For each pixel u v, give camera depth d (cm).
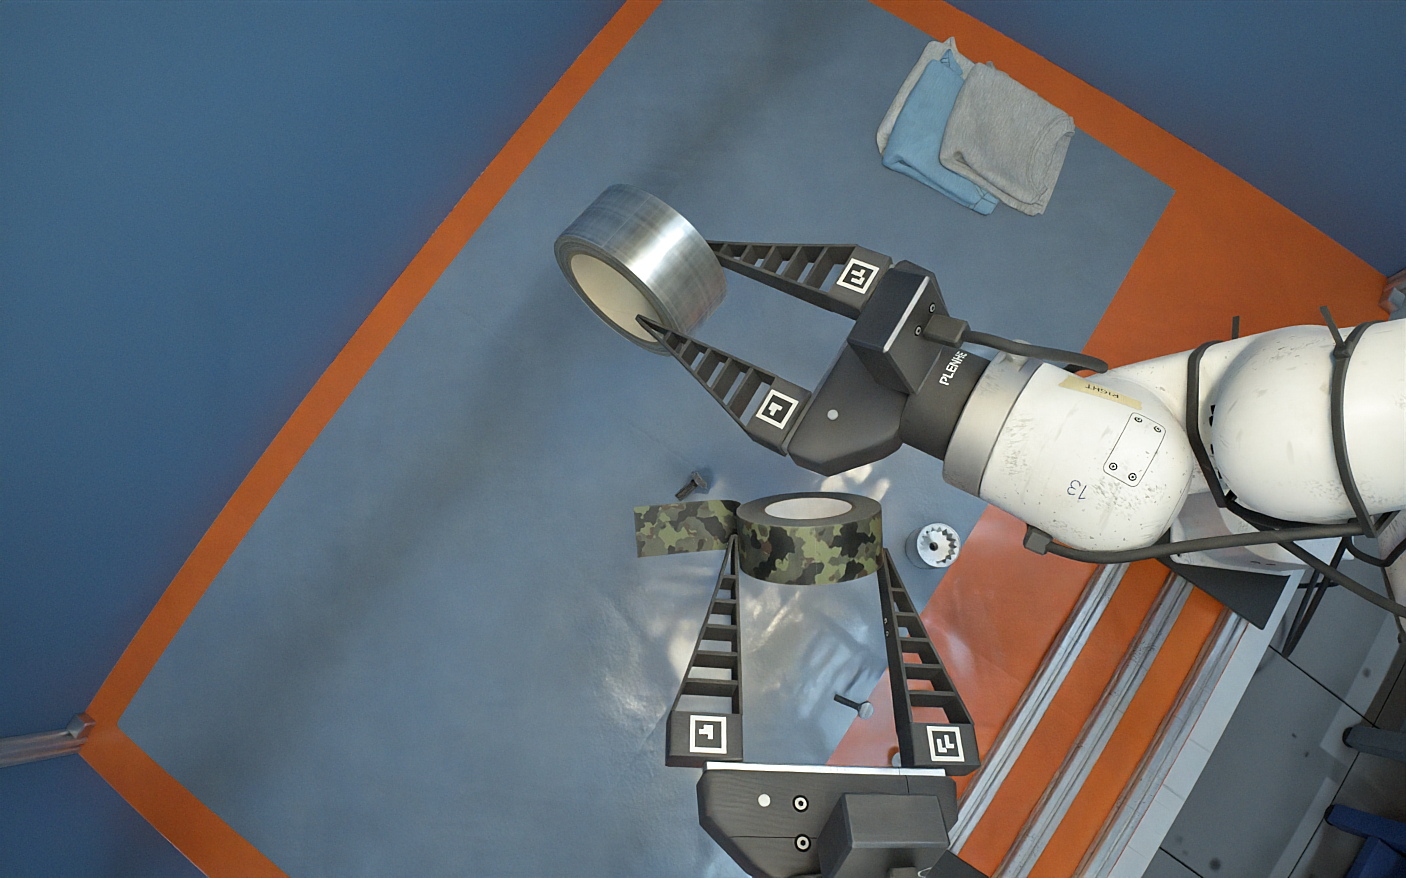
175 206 53.0
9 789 61.5
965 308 80.7
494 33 72.6
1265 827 140.5
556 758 72.7
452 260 82.8
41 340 48.8
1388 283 80.4
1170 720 71.0
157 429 63.6
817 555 43.1
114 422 58.8
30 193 42.5
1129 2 73.4
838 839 30.7
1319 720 144.2
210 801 72.1
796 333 80.5
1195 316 80.2
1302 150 74.9
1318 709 144.6
